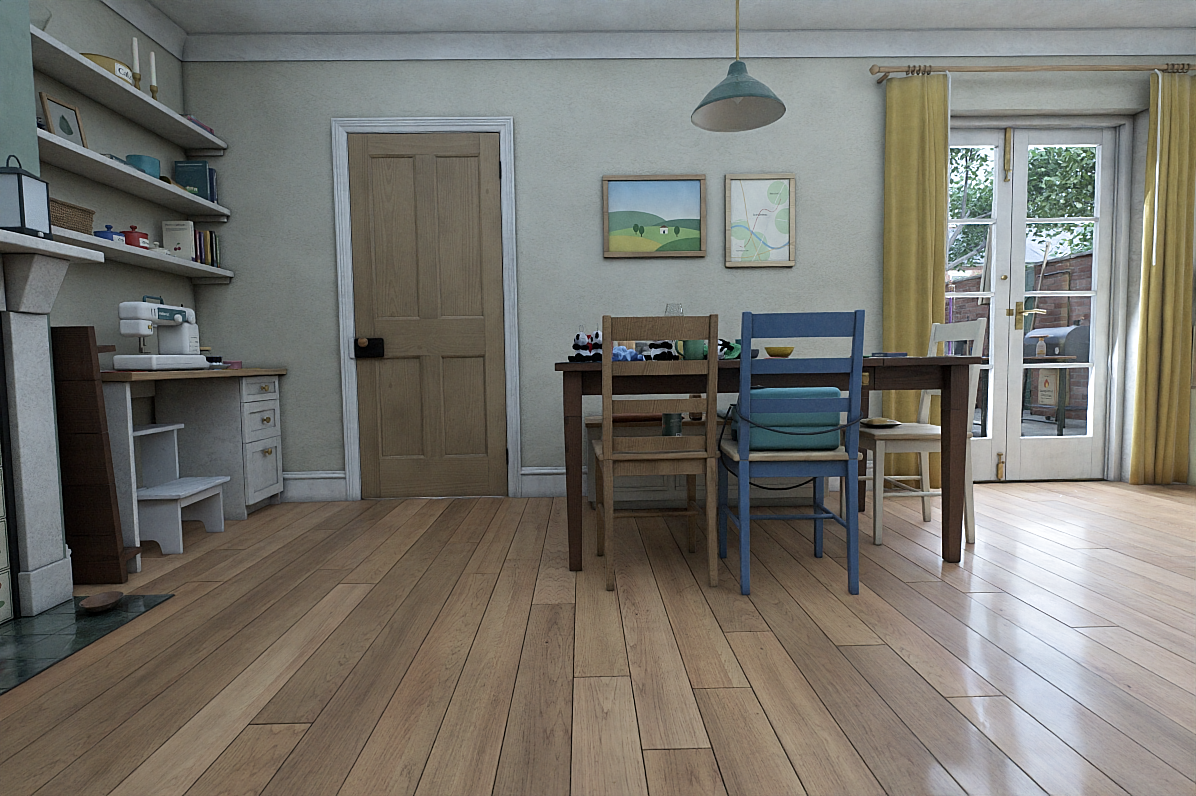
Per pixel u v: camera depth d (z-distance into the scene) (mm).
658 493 3185
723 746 1235
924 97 3337
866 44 3408
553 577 2215
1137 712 1329
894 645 1654
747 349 1958
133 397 2899
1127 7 3166
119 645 1729
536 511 3197
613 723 1320
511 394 3499
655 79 3423
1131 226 3614
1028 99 3470
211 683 1512
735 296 3503
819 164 3468
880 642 1672
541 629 1788
